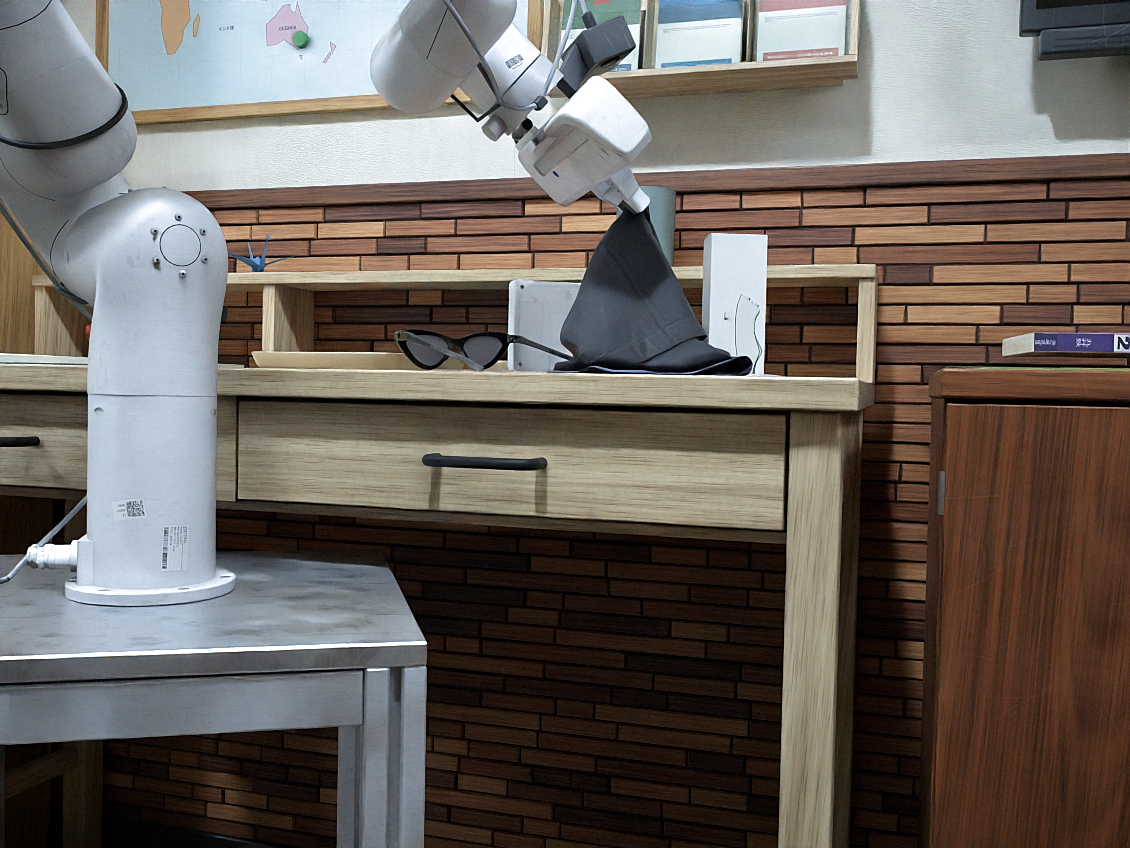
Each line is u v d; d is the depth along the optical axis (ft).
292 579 2.994
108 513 2.639
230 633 2.338
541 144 3.247
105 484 2.639
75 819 5.161
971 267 4.076
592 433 2.936
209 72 5.059
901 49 4.156
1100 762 2.737
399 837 2.308
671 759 4.477
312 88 4.897
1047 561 2.763
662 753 4.488
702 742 4.434
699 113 4.397
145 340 2.617
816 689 2.762
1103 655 2.729
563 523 3.043
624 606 4.520
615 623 4.533
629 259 3.307
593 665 4.578
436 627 4.784
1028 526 2.775
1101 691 2.733
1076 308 3.976
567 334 3.180
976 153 4.084
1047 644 2.768
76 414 3.451
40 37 2.446
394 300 4.807
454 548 4.757
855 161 4.218
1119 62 3.931
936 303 4.127
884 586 4.199
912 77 4.147
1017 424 2.777
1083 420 2.730
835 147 4.239
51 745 5.451
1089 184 3.946
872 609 4.219
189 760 5.195
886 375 4.178
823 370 4.253
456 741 4.767
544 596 4.628
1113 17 3.715
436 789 4.796
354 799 3.469
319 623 2.453
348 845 3.468
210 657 2.195
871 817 4.237
